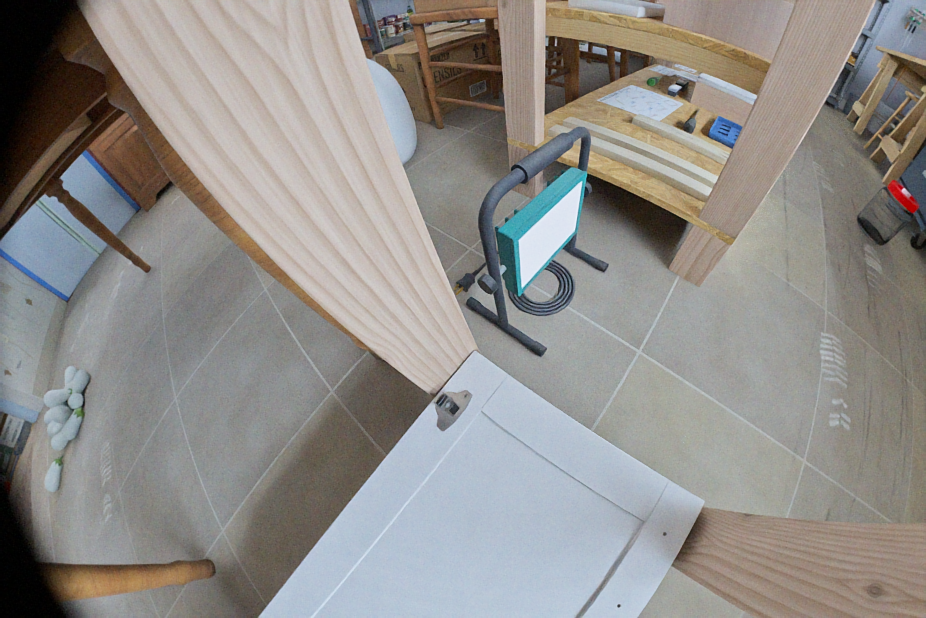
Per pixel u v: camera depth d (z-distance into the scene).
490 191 0.314
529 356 0.554
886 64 0.969
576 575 0.243
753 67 0.273
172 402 0.479
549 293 0.623
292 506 0.400
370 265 0.167
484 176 0.839
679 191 0.545
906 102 0.825
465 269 0.660
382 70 0.658
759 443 0.446
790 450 0.430
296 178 0.100
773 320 0.577
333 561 0.236
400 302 0.210
